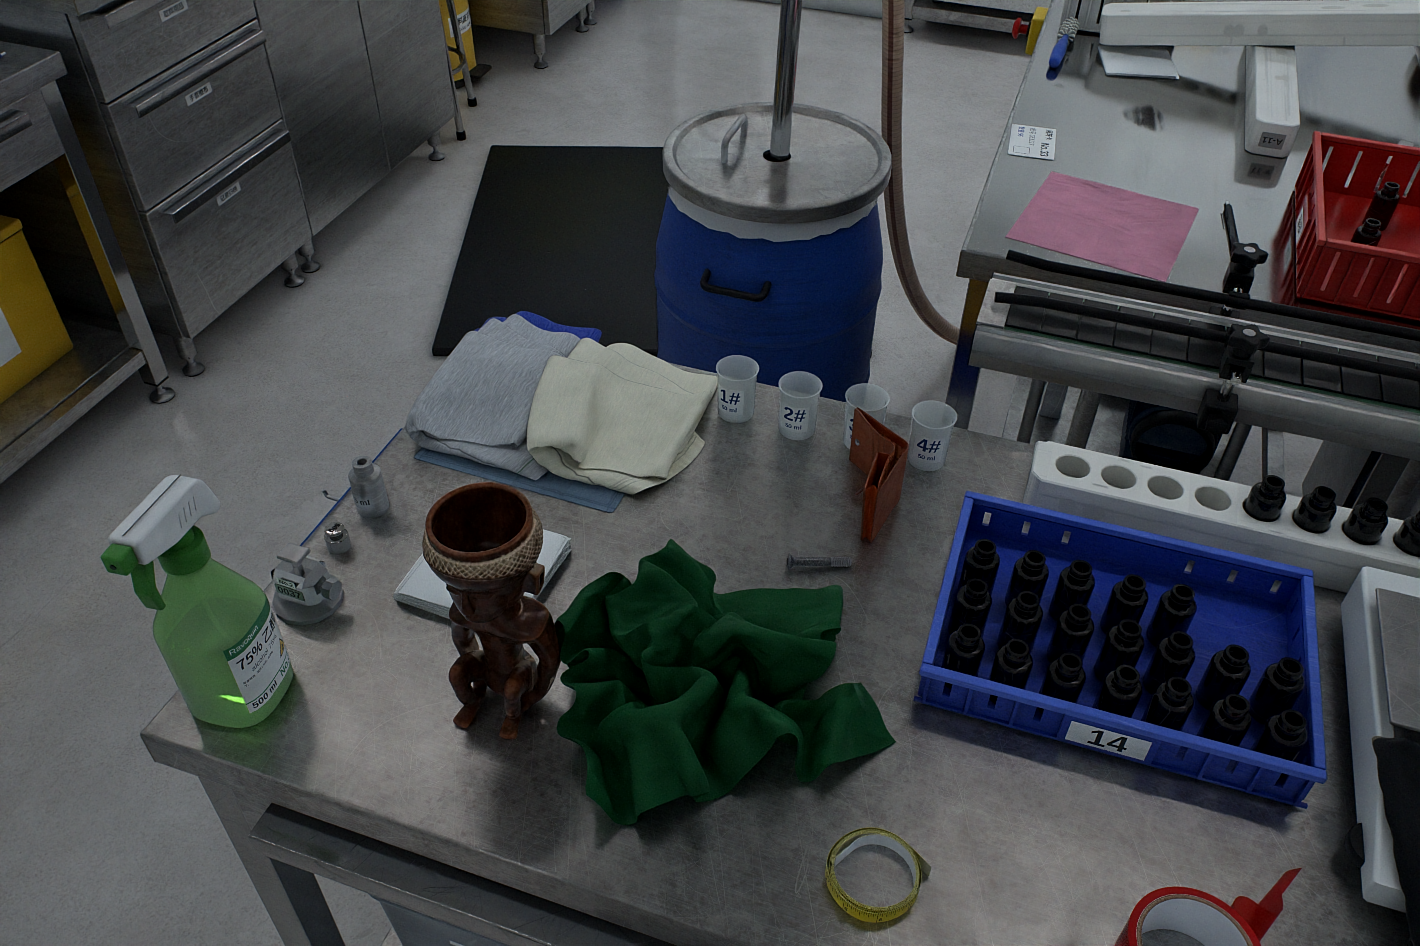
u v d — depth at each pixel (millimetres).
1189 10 1847
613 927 843
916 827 851
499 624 853
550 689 939
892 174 2184
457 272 2821
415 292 2791
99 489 2262
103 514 2211
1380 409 1154
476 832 842
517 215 3029
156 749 911
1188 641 905
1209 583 1021
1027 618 932
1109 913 803
